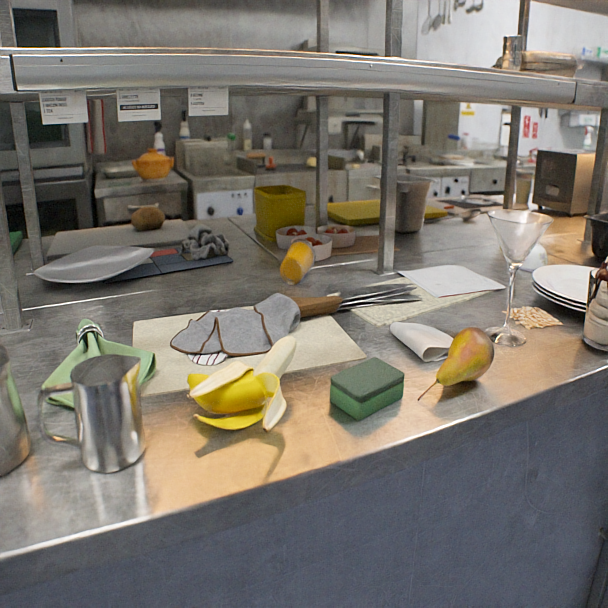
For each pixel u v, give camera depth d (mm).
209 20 3356
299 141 3854
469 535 821
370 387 628
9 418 505
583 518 997
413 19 4012
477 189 3704
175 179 2845
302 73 929
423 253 1350
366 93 1213
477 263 1266
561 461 889
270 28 3549
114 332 864
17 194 2278
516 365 750
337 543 653
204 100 886
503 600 942
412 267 1229
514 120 1731
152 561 537
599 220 1276
